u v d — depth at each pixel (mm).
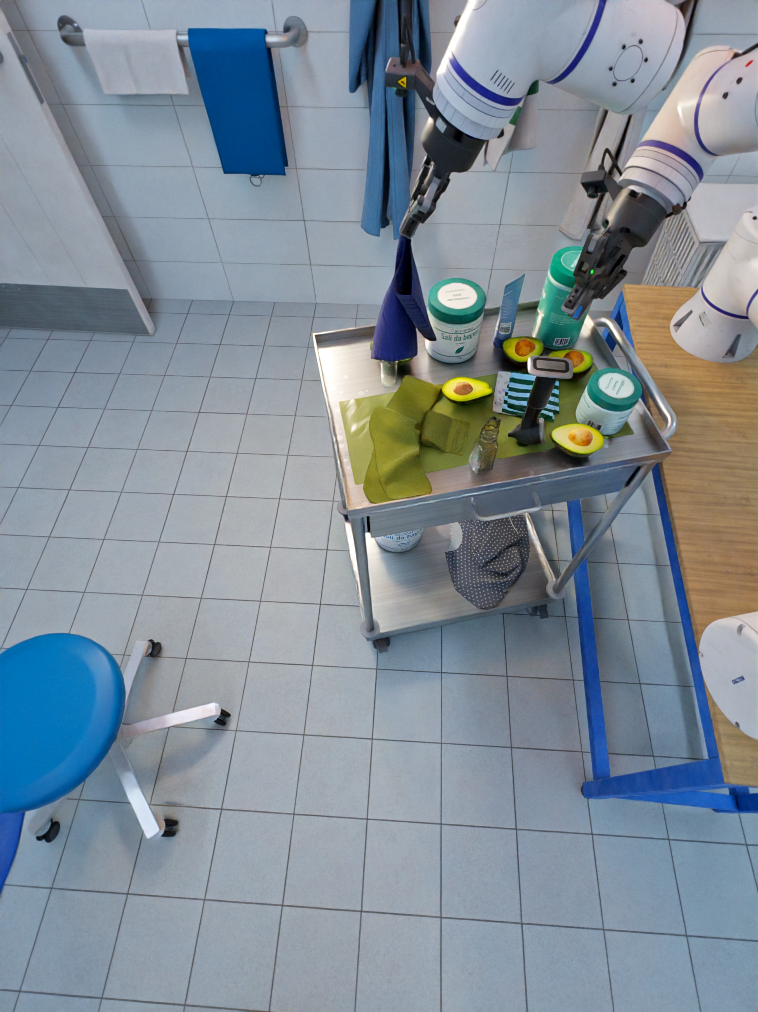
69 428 2121
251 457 2035
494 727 1526
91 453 2055
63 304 2273
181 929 1298
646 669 1604
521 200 2030
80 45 1625
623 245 766
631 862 1356
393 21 1482
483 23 526
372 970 1254
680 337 1274
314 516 1896
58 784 1028
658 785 1018
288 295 2466
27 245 2040
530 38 524
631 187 735
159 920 1308
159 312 2475
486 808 1422
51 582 1778
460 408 1034
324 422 2119
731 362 1253
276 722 1541
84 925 1305
